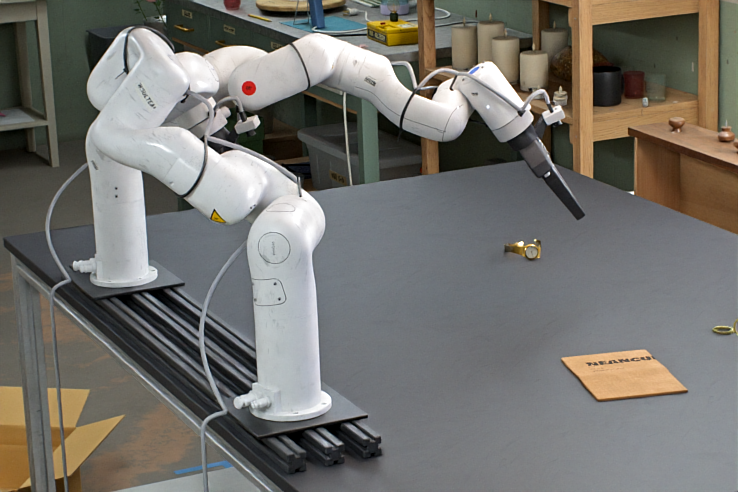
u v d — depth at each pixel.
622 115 5.168
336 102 6.030
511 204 4.350
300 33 6.241
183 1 7.047
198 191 2.960
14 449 5.073
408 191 4.492
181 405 3.346
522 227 4.165
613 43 5.692
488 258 3.952
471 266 3.902
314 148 7.046
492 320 3.570
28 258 4.067
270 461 2.958
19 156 8.794
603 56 5.561
